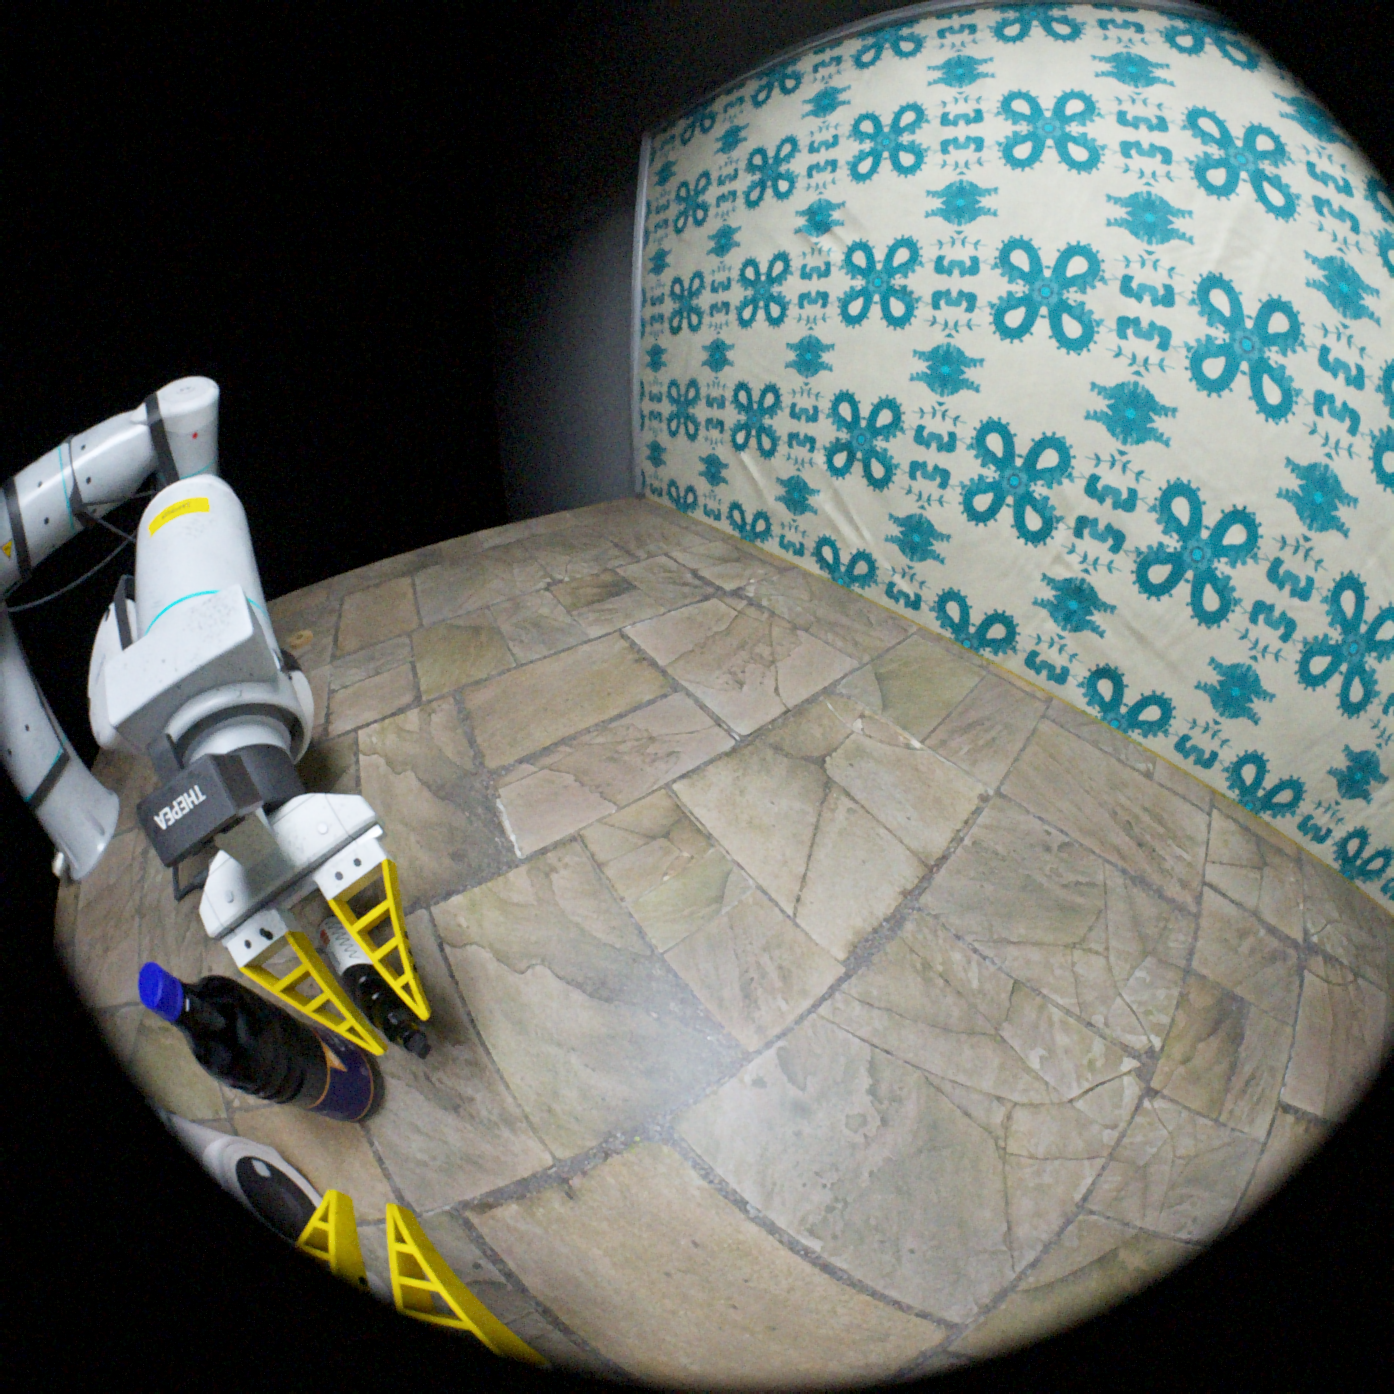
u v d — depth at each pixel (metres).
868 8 0.262
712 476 0.856
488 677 0.459
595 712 0.429
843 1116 0.148
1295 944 0.136
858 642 0.568
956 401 0.462
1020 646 0.502
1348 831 0.161
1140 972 0.190
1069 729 0.432
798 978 0.228
